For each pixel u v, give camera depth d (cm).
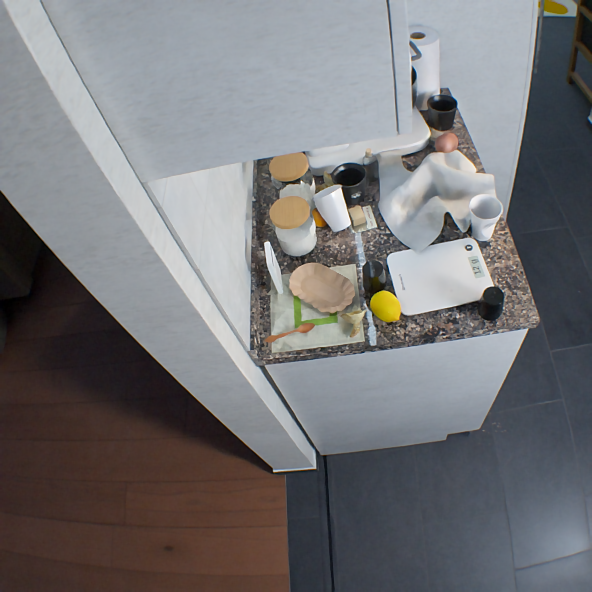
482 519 153.7
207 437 191.5
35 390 219.3
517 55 137.0
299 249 115.6
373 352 105.1
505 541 147.1
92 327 233.9
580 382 172.5
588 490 148.9
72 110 45.0
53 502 185.0
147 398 206.3
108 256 64.0
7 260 229.8
